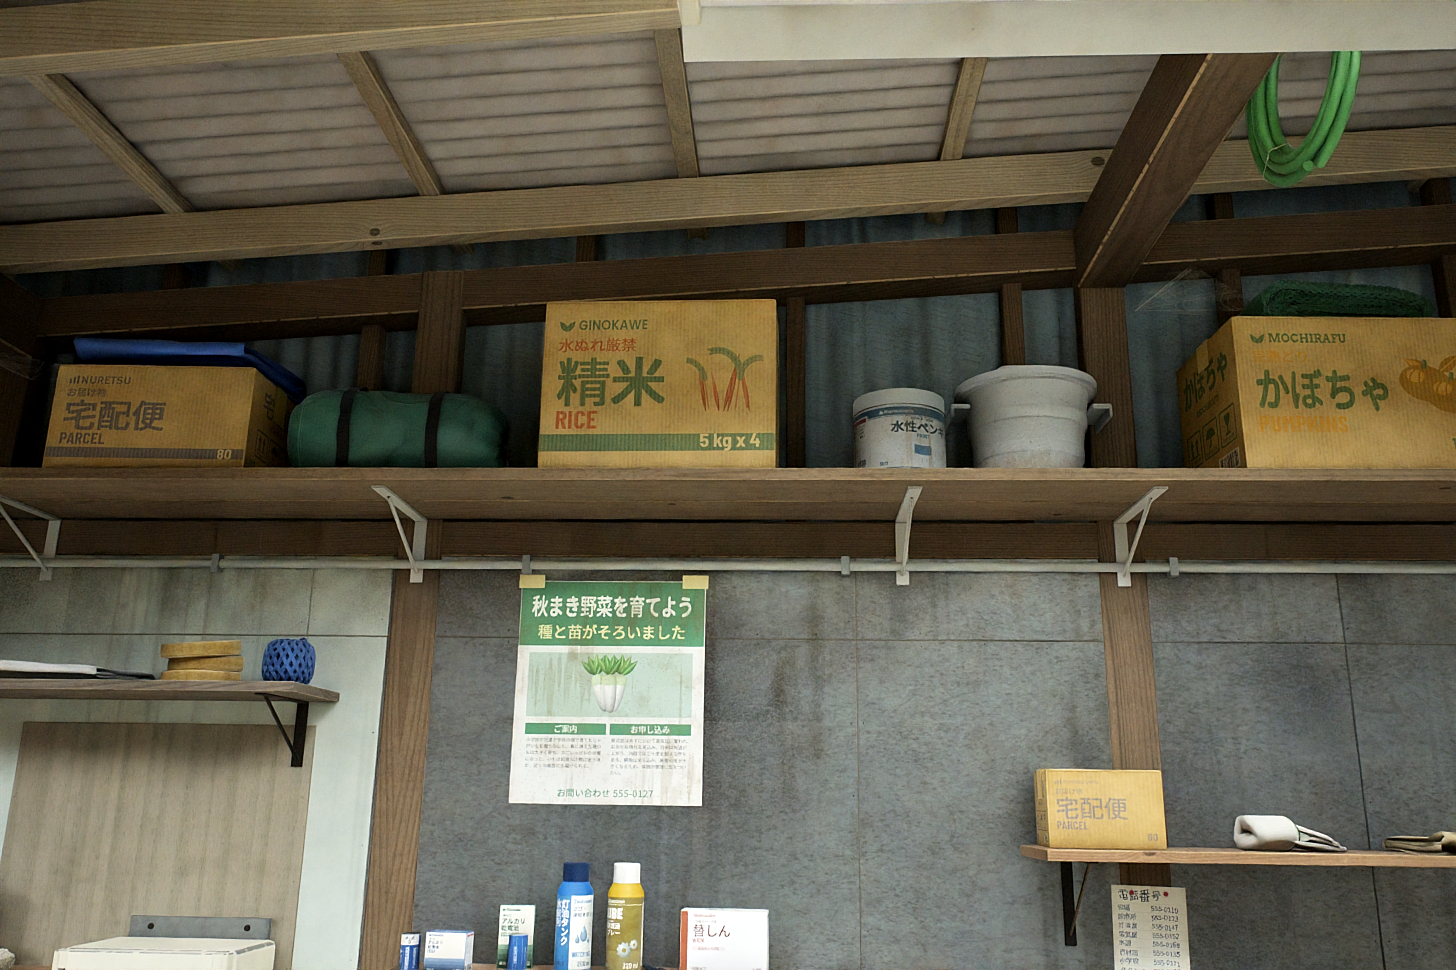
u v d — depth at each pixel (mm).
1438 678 2141
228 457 2072
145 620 2285
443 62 1986
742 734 2174
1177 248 2386
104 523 2339
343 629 2261
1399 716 2127
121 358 2151
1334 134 1514
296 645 2112
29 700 2254
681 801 2143
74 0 1788
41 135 2134
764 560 2258
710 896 2102
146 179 2216
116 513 2295
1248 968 2029
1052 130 2269
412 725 2204
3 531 2344
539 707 2200
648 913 2099
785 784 2147
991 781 2131
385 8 1710
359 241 2310
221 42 1709
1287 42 1039
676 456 2019
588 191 2311
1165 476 1958
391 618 2262
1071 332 2472
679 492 2078
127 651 2270
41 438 2504
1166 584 2210
